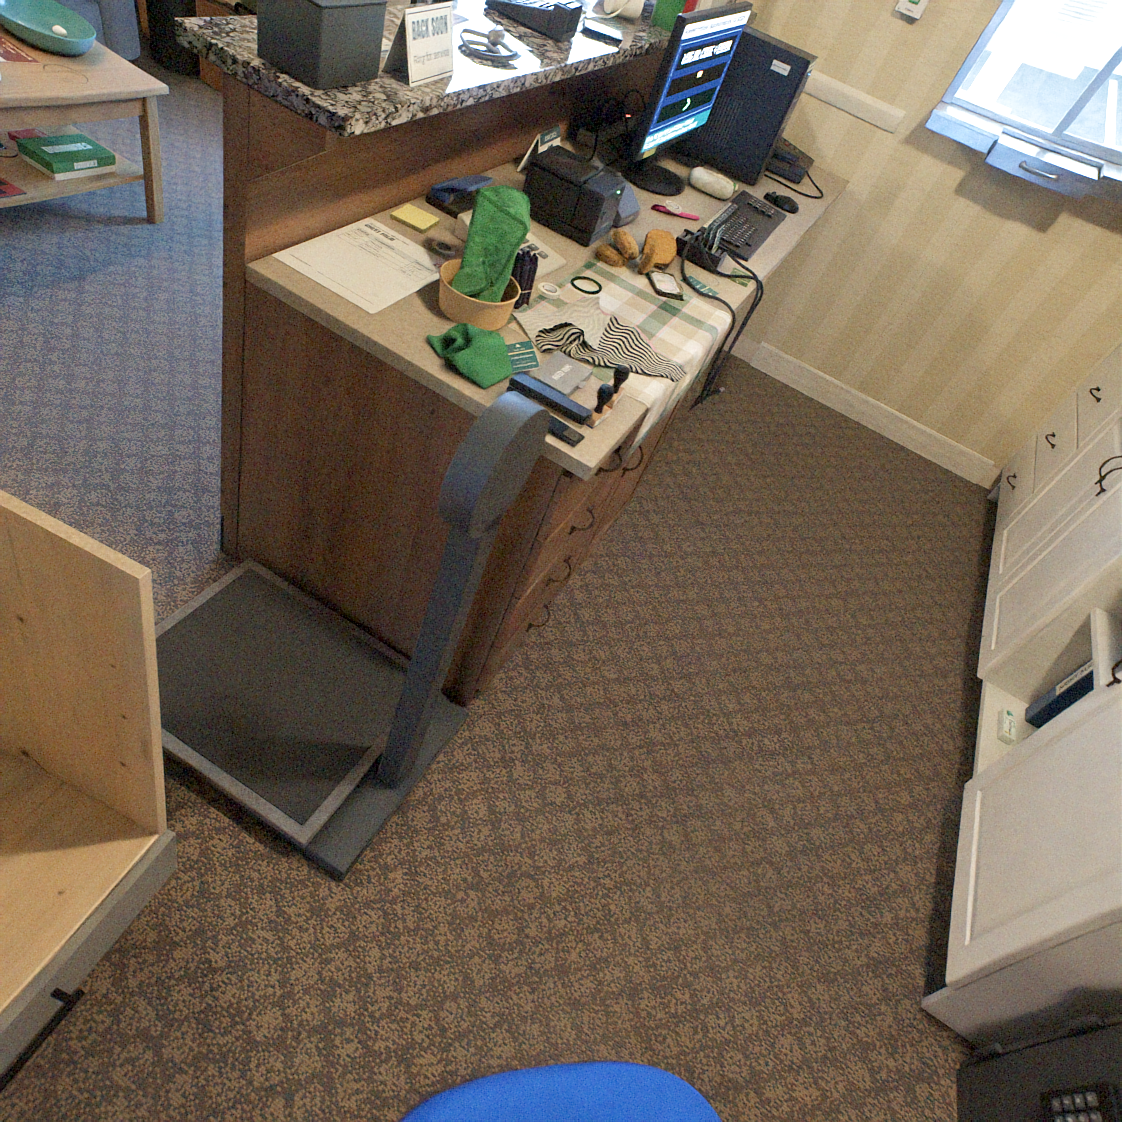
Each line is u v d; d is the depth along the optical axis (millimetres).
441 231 1701
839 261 3019
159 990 1305
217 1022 1297
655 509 2523
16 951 1105
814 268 3071
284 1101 1256
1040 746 1738
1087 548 2068
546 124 2150
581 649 2039
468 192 1812
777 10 2711
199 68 3698
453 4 1726
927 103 2660
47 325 2292
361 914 1464
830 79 2735
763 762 1961
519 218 1499
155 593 1797
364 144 1520
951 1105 1551
